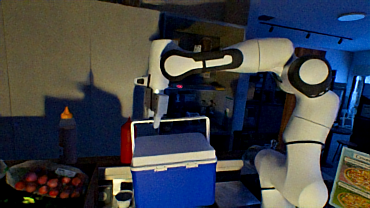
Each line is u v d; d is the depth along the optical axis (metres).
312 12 2.971
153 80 0.668
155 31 1.706
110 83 1.689
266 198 0.615
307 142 0.528
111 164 0.908
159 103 0.677
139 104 1.796
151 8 2.199
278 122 4.981
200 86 2.193
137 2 1.694
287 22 3.586
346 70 6.183
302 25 3.698
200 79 2.529
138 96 1.779
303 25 3.693
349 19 2.994
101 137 1.760
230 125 2.163
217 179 1.078
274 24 3.773
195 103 2.577
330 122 0.528
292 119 0.580
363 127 3.707
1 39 1.418
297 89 0.524
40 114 1.586
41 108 1.580
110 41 1.622
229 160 1.058
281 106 4.900
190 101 2.552
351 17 2.906
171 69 0.555
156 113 0.691
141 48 1.702
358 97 9.066
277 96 5.411
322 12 2.936
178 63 0.549
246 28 1.943
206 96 2.602
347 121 6.247
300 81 0.495
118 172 0.893
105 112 1.726
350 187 0.814
